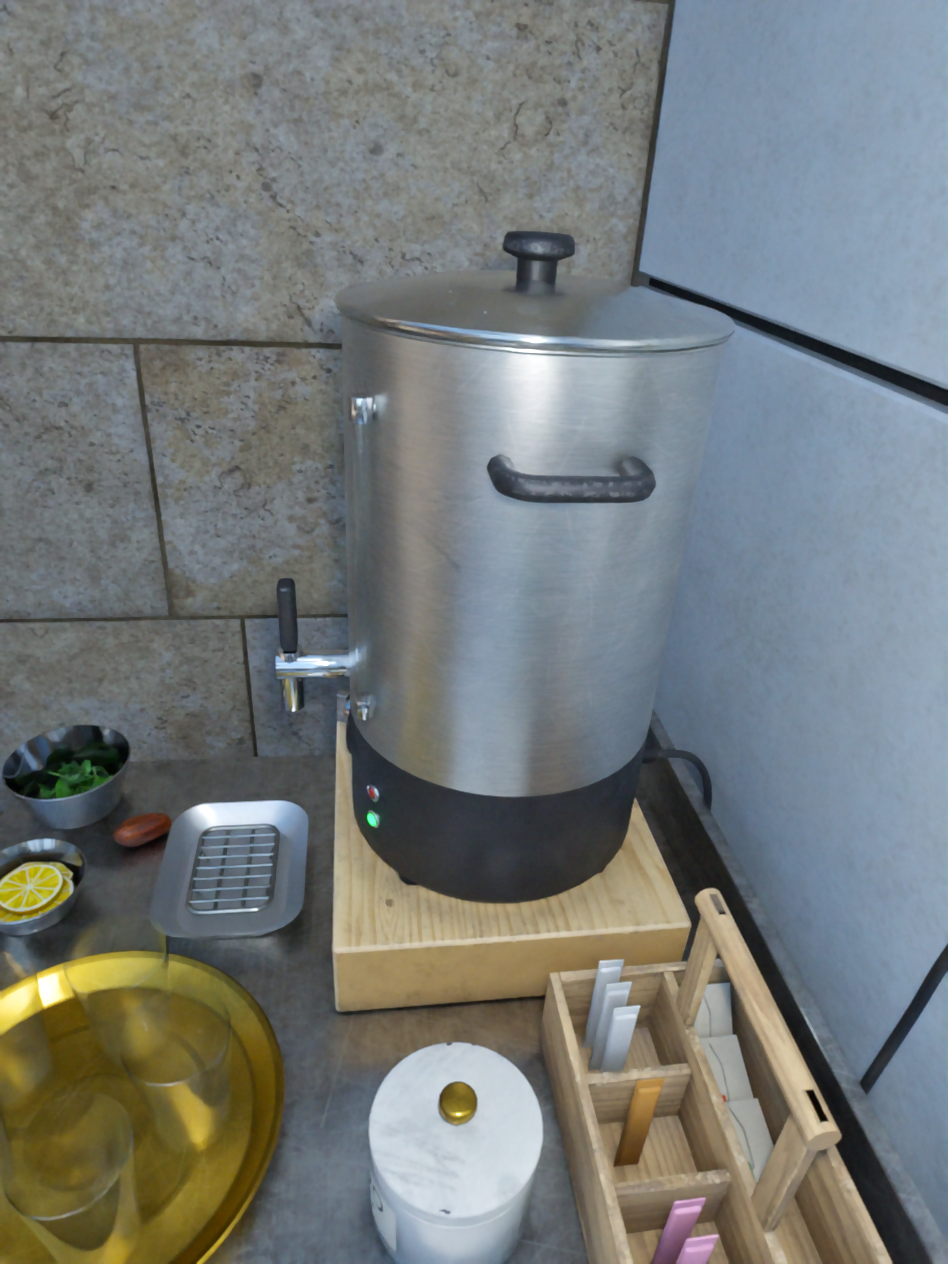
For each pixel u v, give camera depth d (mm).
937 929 512
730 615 798
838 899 621
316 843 729
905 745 542
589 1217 449
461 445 418
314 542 1172
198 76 878
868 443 575
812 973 658
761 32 706
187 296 988
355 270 1000
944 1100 504
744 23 736
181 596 1186
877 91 551
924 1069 523
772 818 722
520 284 451
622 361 397
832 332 616
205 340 1021
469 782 524
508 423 407
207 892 669
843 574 609
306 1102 525
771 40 690
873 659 575
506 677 481
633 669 513
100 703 1257
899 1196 427
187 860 697
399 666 506
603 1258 423
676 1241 411
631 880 618
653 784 791
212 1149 493
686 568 904
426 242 995
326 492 1138
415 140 938
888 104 540
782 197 682
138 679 1245
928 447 514
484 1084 455
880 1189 442
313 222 967
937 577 508
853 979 602
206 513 1129
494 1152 423
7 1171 473
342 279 1003
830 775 630
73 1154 485
